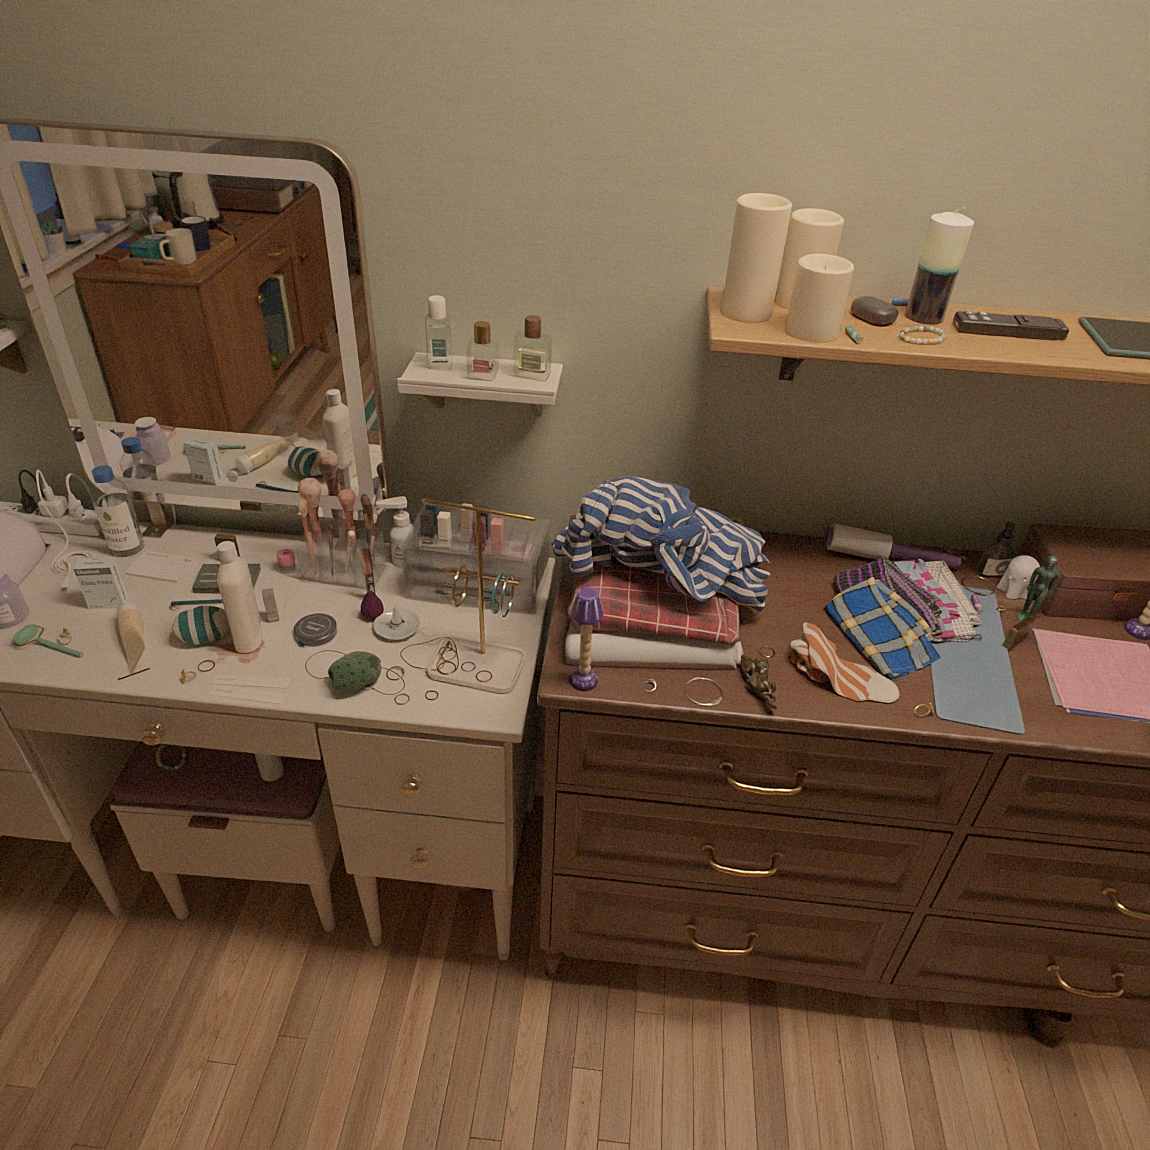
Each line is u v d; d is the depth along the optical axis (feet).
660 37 3.950
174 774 5.421
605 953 5.689
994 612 4.839
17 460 5.724
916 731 4.140
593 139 4.231
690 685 4.316
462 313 4.825
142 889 6.425
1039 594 4.705
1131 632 4.741
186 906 6.229
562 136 4.236
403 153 4.353
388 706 4.614
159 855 5.673
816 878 5.007
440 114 4.229
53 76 4.293
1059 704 4.306
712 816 4.732
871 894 5.017
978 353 4.036
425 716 4.570
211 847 5.583
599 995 5.946
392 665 4.854
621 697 4.234
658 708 4.201
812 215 4.272
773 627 4.681
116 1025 5.668
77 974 5.917
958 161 4.137
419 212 4.519
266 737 4.721
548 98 4.142
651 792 4.676
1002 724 4.181
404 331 4.922
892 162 4.166
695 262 4.537
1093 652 4.604
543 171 4.341
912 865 4.827
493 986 5.966
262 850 5.568
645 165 4.279
